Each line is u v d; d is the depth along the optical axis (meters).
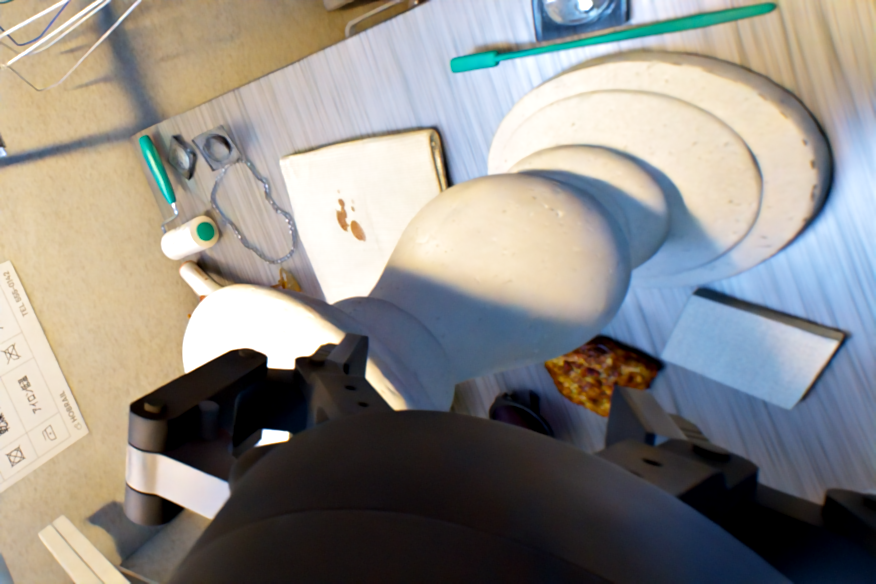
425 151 0.543
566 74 0.433
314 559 0.054
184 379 0.154
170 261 1.042
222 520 0.075
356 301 0.314
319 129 0.655
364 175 0.606
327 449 0.078
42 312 0.931
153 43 1.052
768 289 0.419
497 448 0.072
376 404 0.133
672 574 0.056
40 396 0.919
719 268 0.411
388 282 0.338
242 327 0.275
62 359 0.941
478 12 0.479
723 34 0.383
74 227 0.963
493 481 0.064
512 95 0.484
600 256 0.324
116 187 1.002
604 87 0.412
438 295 0.316
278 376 0.173
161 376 1.020
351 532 0.057
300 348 0.245
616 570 0.054
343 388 0.141
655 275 0.429
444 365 0.291
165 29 1.065
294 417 0.169
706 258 0.404
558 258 0.319
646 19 0.406
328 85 0.621
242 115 0.746
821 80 0.364
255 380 0.166
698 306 0.441
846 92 0.360
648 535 0.061
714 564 0.061
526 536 0.056
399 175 0.574
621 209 0.368
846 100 0.361
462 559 0.052
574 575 0.052
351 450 0.075
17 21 0.941
